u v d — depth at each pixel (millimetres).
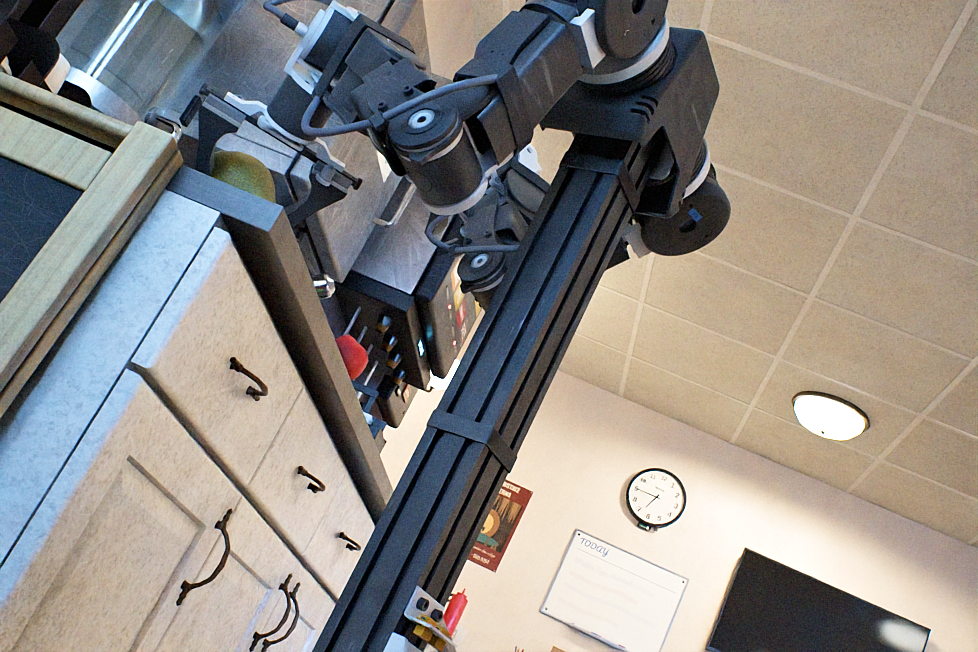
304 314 1248
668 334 5109
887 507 5725
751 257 4216
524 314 1034
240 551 1457
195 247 1069
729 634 5461
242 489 1412
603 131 1064
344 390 1496
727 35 3226
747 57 3268
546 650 5547
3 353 965
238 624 1573
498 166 980
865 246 3826
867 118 3266
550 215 1092
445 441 995
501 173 1404
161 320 1043
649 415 5993
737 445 5901
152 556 1200
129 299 1050
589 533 5762
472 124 972
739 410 5496
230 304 1132
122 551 1125
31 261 1012
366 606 941
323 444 1611
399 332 2211
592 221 1060
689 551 5709
